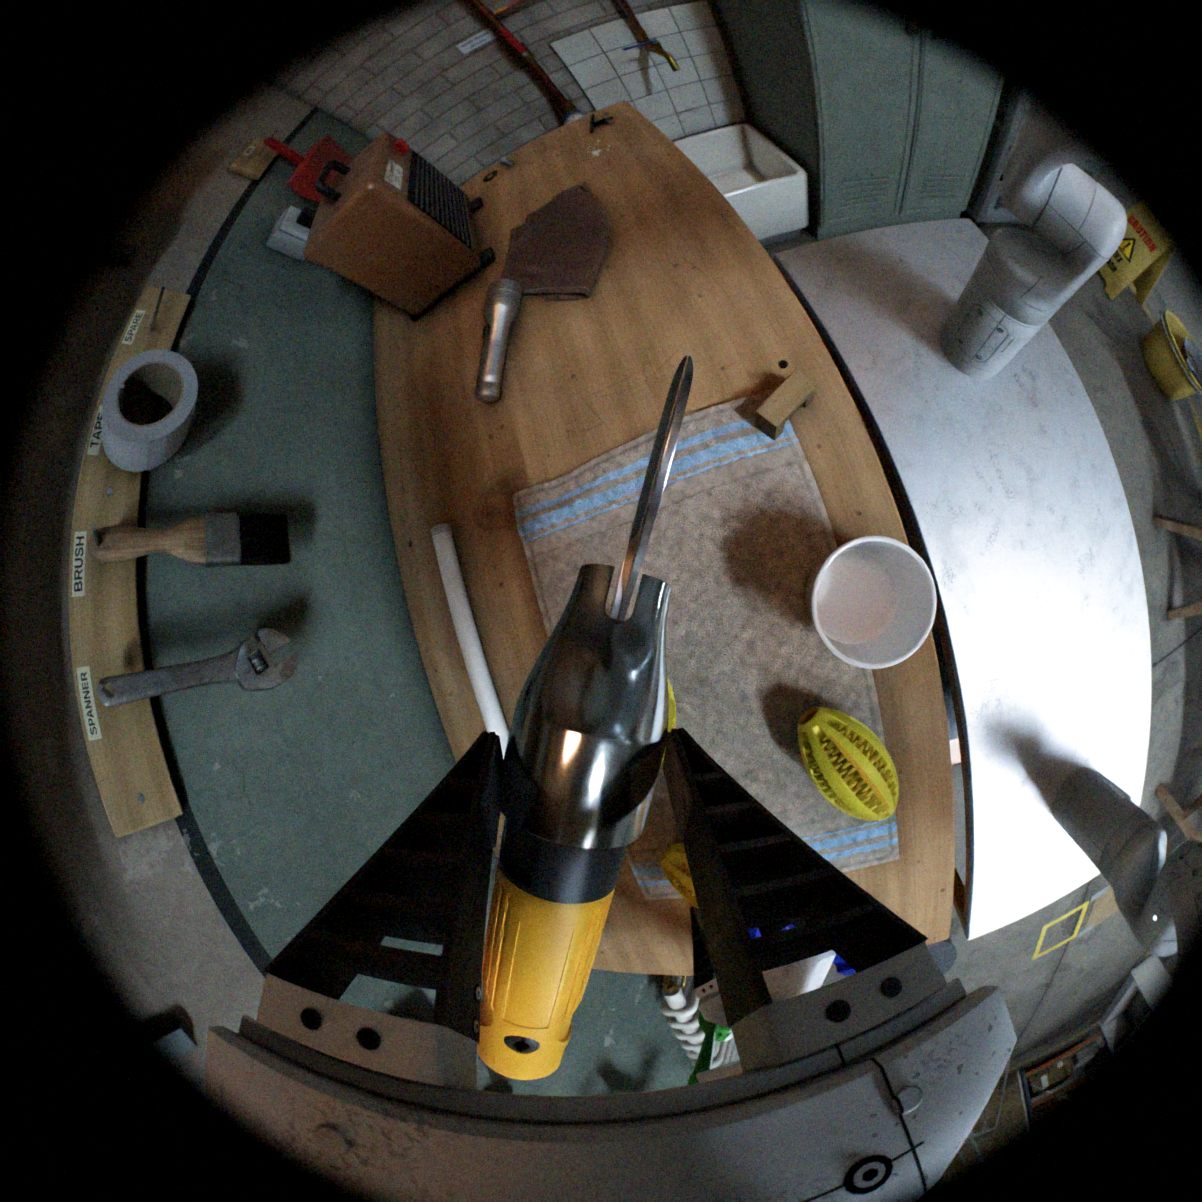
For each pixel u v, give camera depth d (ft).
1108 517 0.926
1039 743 1.121
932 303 1.116
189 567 0.785
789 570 1.135
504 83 1.414
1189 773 1.631
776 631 1.163
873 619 1.038
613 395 1.281
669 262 1.162
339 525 1.431
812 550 1.105
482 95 1.494
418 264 1.209
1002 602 1.173
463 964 0.180
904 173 1.942
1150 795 2.084
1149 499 2.107
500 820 1.617
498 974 0.316
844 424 1.049
